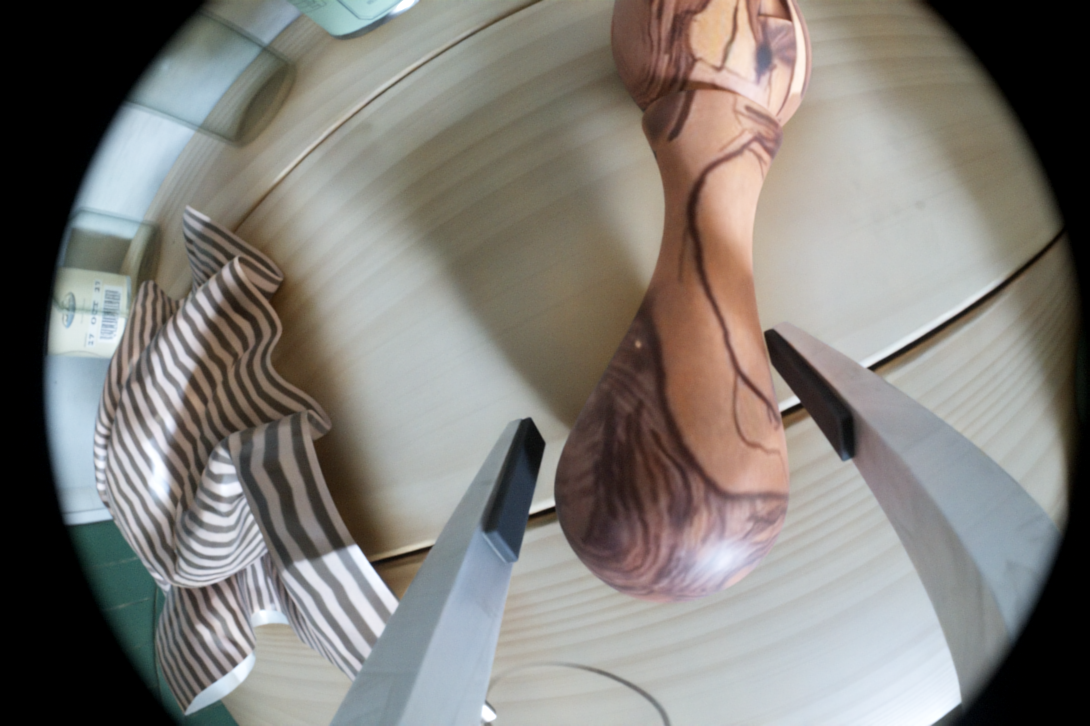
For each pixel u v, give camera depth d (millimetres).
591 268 104
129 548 647
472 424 112
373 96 128
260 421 107
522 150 110
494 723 112
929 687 71
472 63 115
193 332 101
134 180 176
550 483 107
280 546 66
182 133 183
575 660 104
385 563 123
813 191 89
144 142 154
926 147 78
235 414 104
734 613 94
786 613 90
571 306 106
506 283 110
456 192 115
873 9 76
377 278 122
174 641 77
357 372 123
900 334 83
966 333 77
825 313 89
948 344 79
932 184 78
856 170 85
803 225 90
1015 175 64
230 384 103
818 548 88
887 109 81
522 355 109
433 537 116
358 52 132
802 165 90
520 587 109
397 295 120
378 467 121
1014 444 70
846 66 83
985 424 74
